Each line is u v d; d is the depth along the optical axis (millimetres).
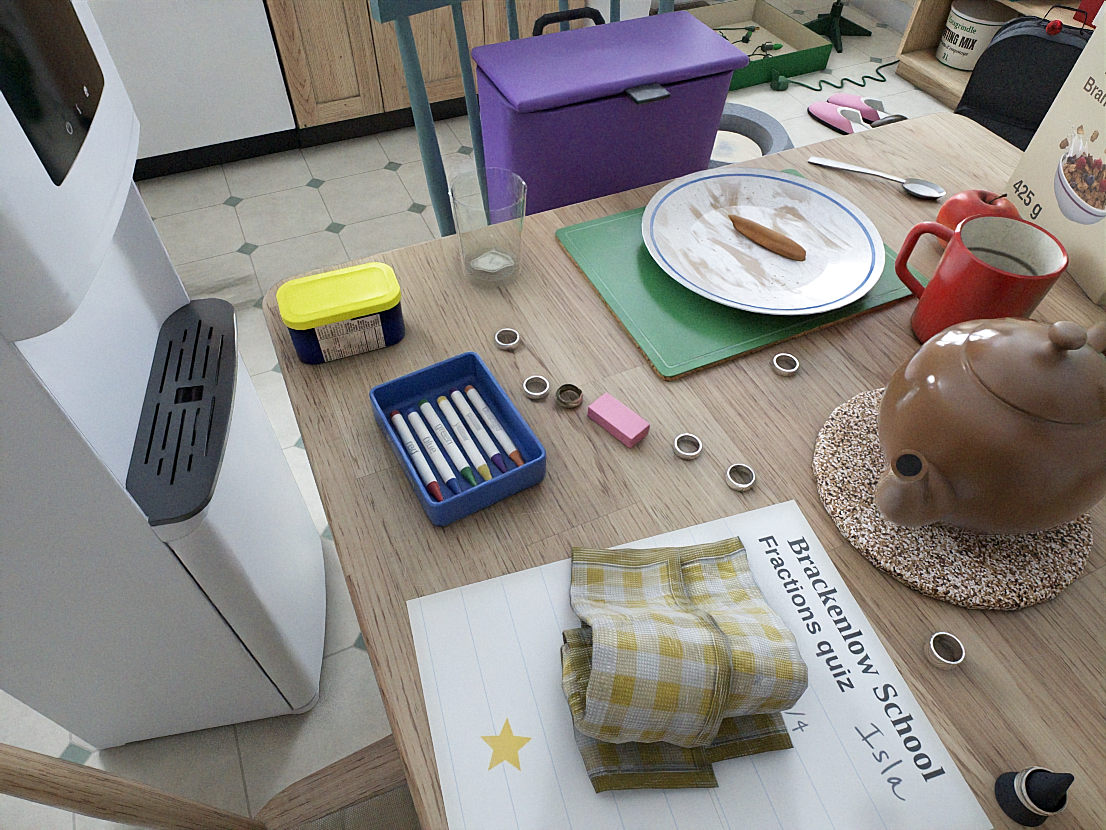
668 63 767
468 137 2250
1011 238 592
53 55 522
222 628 878
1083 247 672
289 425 1505
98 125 581
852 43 2744
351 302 569
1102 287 654
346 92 2058
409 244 1901
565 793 393
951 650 450
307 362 591
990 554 483
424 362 598
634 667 365
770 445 550
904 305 657
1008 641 455
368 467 529
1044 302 664
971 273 554
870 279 640
